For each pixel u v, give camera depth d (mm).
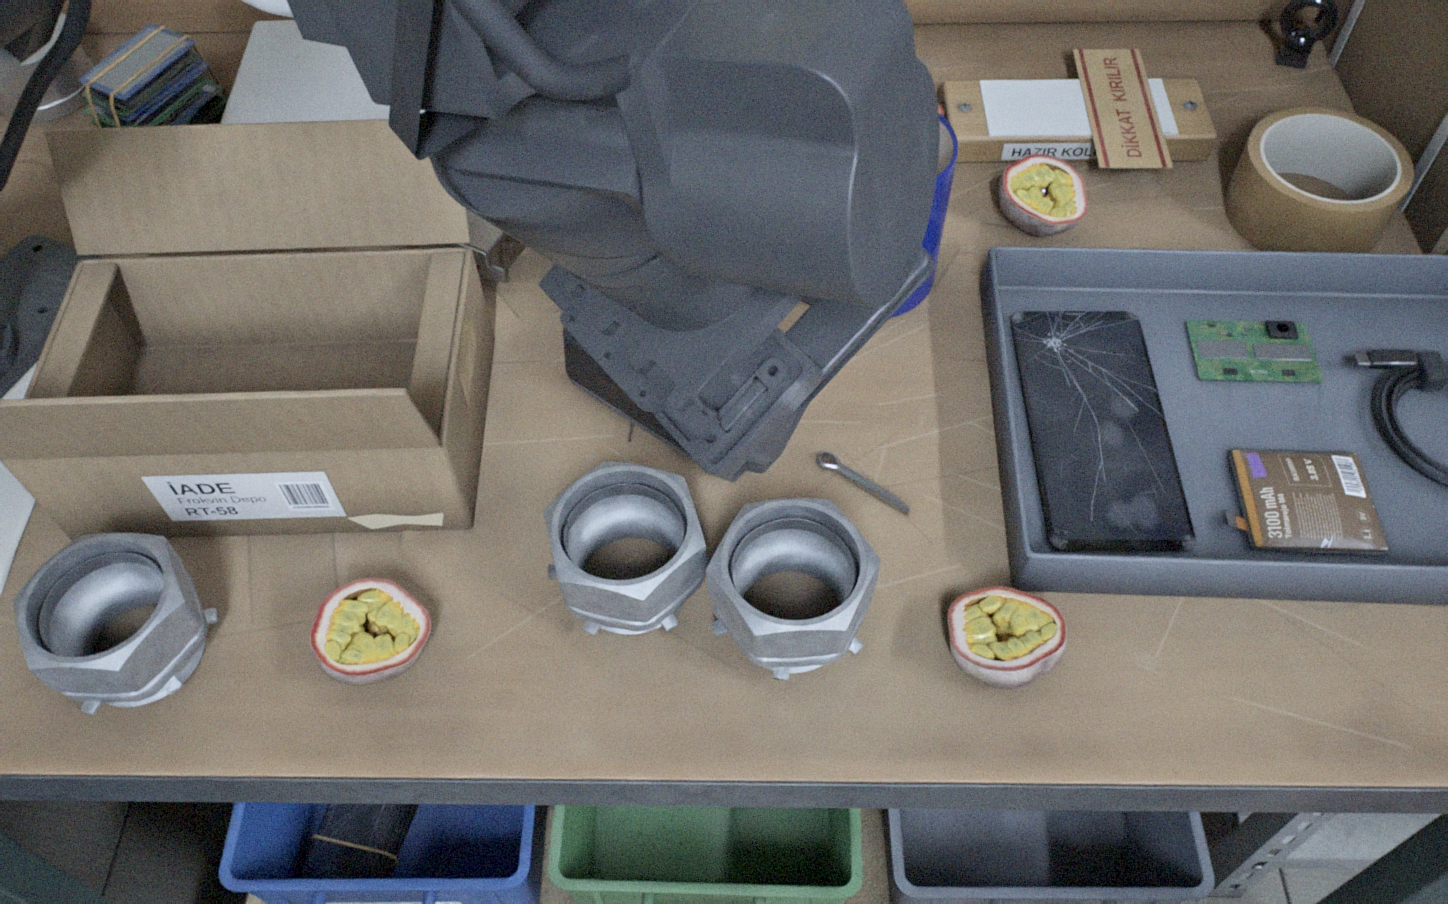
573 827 1144
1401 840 1232
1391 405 646
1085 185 770
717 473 390
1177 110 777
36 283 728
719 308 371
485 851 1245
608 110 273
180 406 511
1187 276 701
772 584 606
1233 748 549
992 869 1221
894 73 259
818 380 388
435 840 1253
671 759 553
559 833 1093
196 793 569
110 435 541
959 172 781
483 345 670
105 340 669
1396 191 695
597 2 273
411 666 585
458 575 614
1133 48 852
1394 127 757
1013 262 699
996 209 760
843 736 557
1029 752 551
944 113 792
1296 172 771
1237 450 636
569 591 555
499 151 291
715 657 583
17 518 640
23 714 575
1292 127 741
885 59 253
